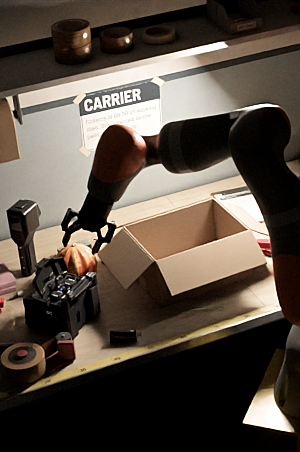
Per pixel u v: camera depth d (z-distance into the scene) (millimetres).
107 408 3547
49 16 3084
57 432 3332
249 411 2824
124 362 2777
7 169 3242
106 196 2741
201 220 3181
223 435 3324
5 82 2854
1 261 3170
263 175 2503
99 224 2814
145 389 3620
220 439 3327
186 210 3138
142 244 3114
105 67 2905
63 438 3352
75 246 3064
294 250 2579
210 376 3582
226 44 3033
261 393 2884
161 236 3135
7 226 3329
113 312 2963
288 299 2593
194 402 3521
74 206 3401
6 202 3290
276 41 3455
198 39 3047
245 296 2994
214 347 3542
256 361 3651
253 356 3636
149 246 3130
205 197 3495
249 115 2526
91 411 3538
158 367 3449
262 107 2565
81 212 2789
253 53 3437
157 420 3481
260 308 2940
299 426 2762
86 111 3270
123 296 3028
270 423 2779
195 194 3517
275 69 3501
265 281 3053
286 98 3571
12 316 2974
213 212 3190
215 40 3033
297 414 2777
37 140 3242
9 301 3039
